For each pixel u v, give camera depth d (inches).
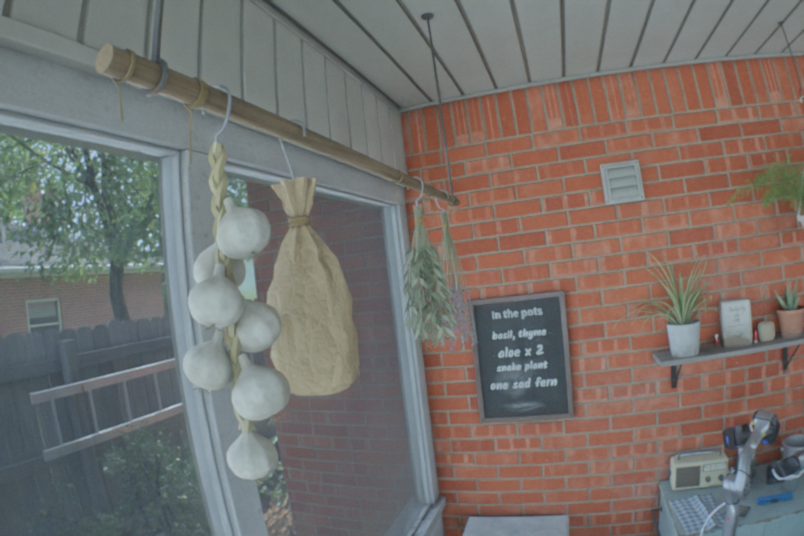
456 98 79.63
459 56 62.95
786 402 61.45
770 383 62.68
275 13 44.78
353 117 62.82
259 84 41.65
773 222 63.24
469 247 79.69
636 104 70.84
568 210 74.64
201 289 12.96
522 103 76.94
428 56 62.00
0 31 16.57
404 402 74.59
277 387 13.67
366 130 67.04
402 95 76.25
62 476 88.12
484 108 79.06
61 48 20.84
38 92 20.47
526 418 75.12
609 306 72.25
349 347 18.54
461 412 79.74
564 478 73.73
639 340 70.48
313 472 46.04
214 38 35.39
